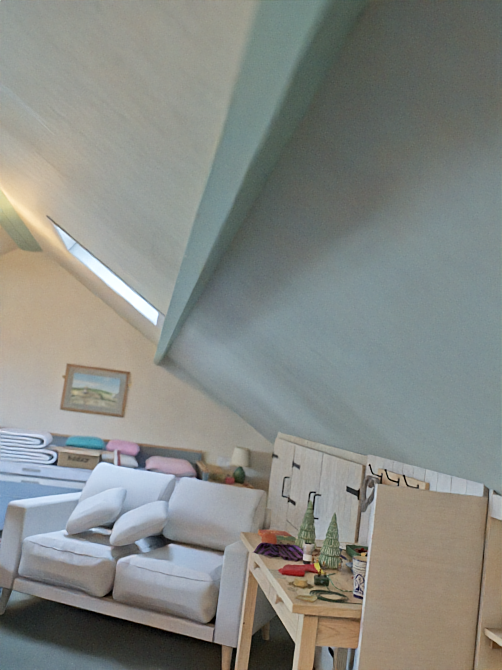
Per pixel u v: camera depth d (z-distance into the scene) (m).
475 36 0.633
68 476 5.653
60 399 6.525
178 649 3.492
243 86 0.713
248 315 2.399
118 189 2.174
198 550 3.801
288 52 0.603
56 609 3.868
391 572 1.968
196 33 0.991
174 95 1.236
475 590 2.006
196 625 3.274
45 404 6.498
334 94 0.875
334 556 2.451
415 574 1.980
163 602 3.309
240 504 3.846
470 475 2.084
